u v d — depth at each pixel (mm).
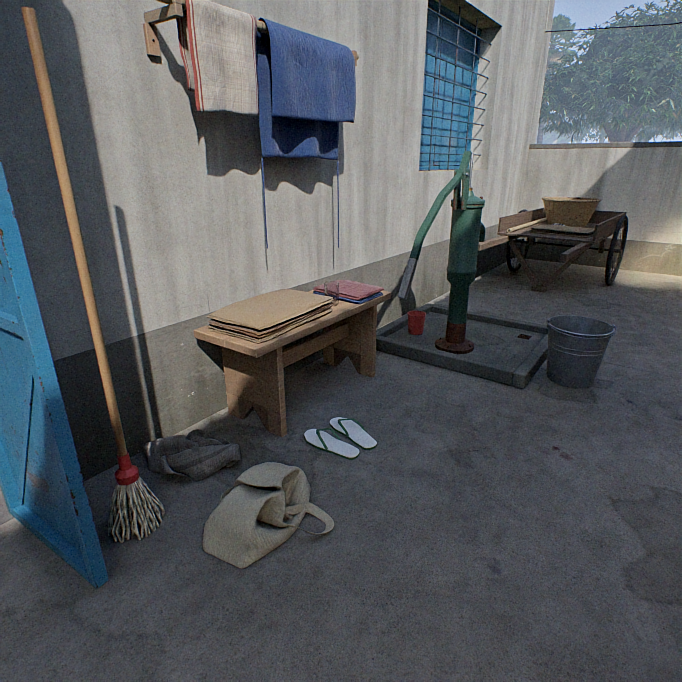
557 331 2140
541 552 1278
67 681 959
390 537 1328
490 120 3854
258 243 1981
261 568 1226
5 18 1133
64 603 1128
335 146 2112
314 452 1716
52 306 1361
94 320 1131
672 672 978
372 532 1346
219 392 1980
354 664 992
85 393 1499
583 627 1072
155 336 1666
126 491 1349
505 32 3673
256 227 1952
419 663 994
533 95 4577
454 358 2362
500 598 1143
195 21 1371
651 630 1065
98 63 1324
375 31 2325
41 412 1051
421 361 2484
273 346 1635
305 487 1424
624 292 3838
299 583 1183
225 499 1288
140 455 1697
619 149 4375
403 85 2638
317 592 1158
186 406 1850
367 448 1727
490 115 3842
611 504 1458
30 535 1333
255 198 1913
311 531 1349
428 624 1078
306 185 2150
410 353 2510
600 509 1437
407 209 2984
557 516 1408
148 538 1323
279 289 2151
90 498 1480
